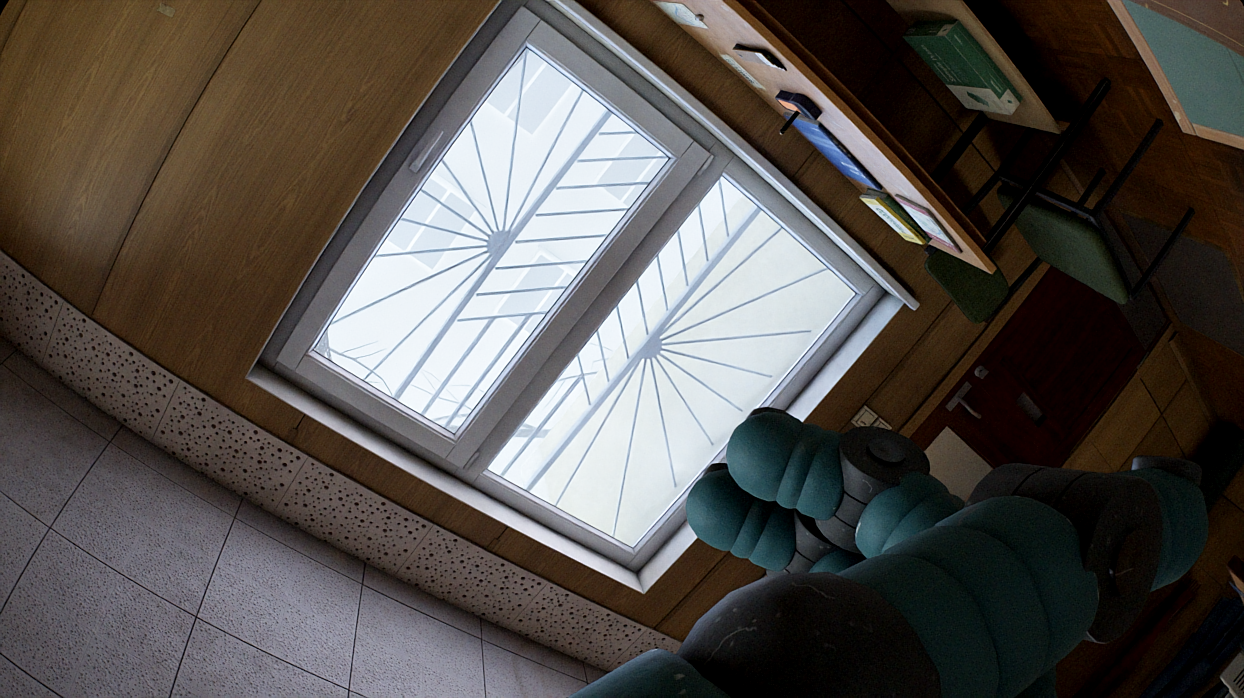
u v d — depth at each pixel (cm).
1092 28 160.9
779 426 9.1
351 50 186.9
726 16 158.1
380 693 204.0
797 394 274.3
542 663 272.6
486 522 256.5
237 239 201.3
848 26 208.9
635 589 281.7
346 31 184.4
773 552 9.9
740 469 9.1
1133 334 282.8
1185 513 5.6
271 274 207.7
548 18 205.4
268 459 229.9
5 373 182.7
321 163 198.0
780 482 8.9
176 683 153.5
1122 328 279.8
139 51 171.8
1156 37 49.7
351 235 220.5
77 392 206.4
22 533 147.7
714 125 211.0
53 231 185.5
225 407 219.9
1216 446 309.8
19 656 119.0
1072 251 201.8
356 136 197.0
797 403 272.1
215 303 207.3
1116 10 51.6
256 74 183.6
